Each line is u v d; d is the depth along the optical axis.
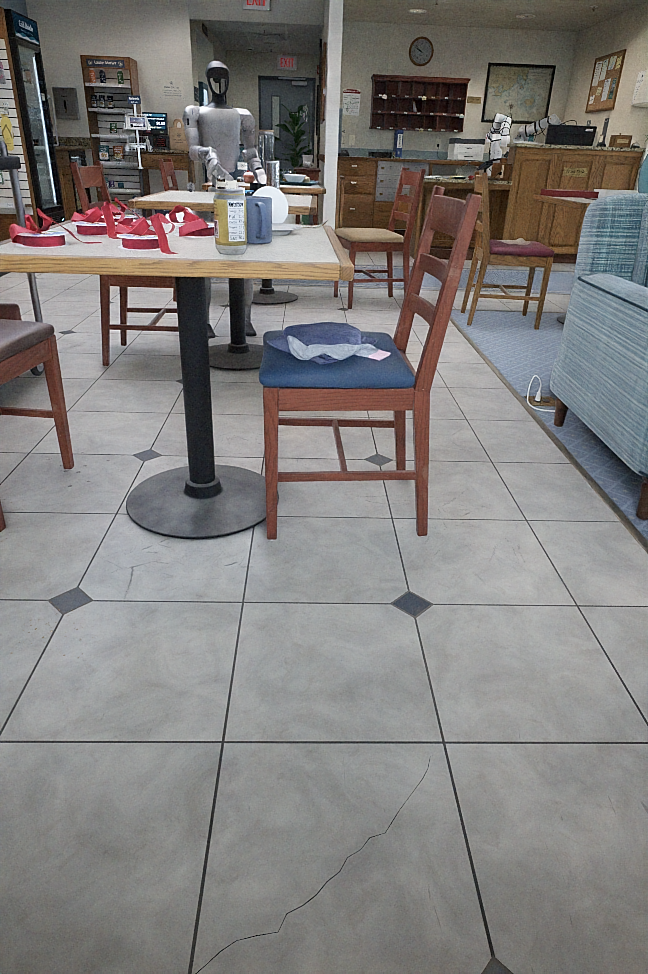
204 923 0.873
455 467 2.186
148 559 1.637
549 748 1.152
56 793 1.039
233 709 1.208
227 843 0.974
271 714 1.200
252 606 1.482
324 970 0.827
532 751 1.145
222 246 1.302
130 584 1.541
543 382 3.059
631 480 2.142
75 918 0.873
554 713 1.226
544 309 4.568
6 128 5.924
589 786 1.085
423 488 1.701
